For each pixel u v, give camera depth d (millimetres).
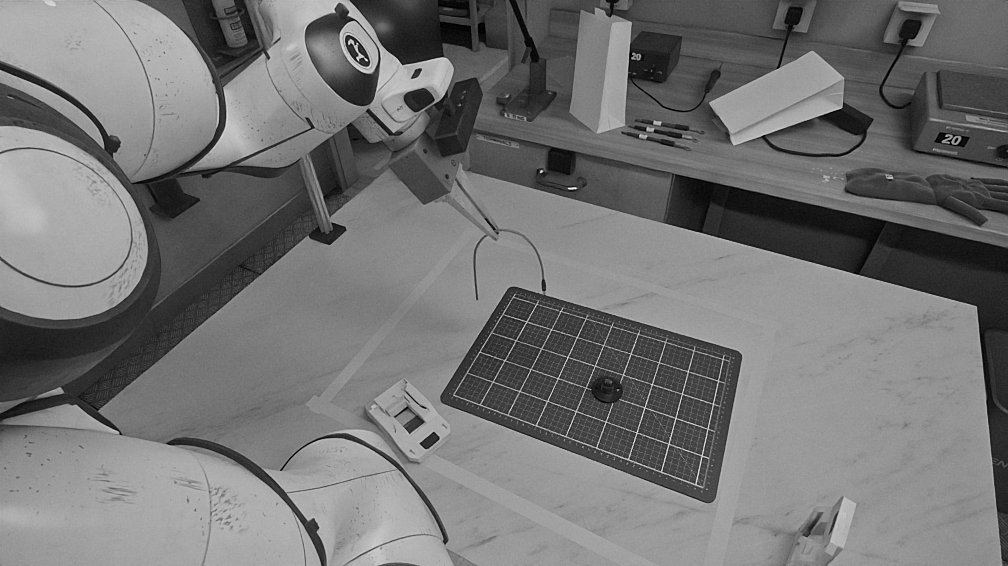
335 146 2657
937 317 1040
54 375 191
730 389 938
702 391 937
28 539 200
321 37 506
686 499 808
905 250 1752
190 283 2233
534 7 1802
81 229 187
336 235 1263
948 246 1685
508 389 954
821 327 1032
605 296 1109
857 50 1465
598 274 1155
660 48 1504
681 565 744
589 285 1133
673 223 1585
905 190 1118
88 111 262
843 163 1227
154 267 220
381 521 397
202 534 252
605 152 1318
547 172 1464
